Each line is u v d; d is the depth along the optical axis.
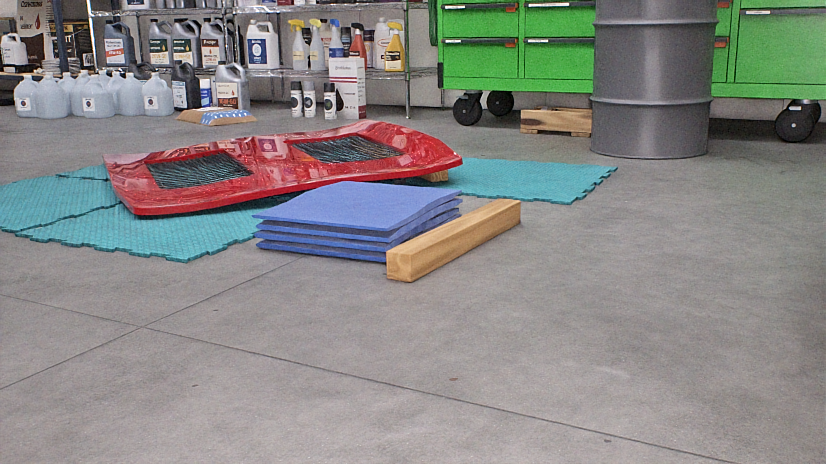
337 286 1.755
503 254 1.959
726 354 1.370
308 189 2.557
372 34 4.810
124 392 1.279
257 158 2.923
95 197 2.639
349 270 1.863
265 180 2.574
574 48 3.733
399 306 1.628
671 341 1.428
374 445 1.106
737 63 3.412
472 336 1.469
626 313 1.564
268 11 4.780
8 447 1.122
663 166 2.998
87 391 1.285
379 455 1.081
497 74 3.946
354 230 1.942
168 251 2.010
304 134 3.468
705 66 3.104
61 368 1.372
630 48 3.074
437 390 1.263
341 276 1.822
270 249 2.044
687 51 3.041
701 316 1.540
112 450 1.108
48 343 1.480
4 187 2.830
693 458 1.057
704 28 3.052
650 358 1.361
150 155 3.239
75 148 3.720
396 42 4.491
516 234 2.132
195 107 5.066
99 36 6.190
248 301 1.675
